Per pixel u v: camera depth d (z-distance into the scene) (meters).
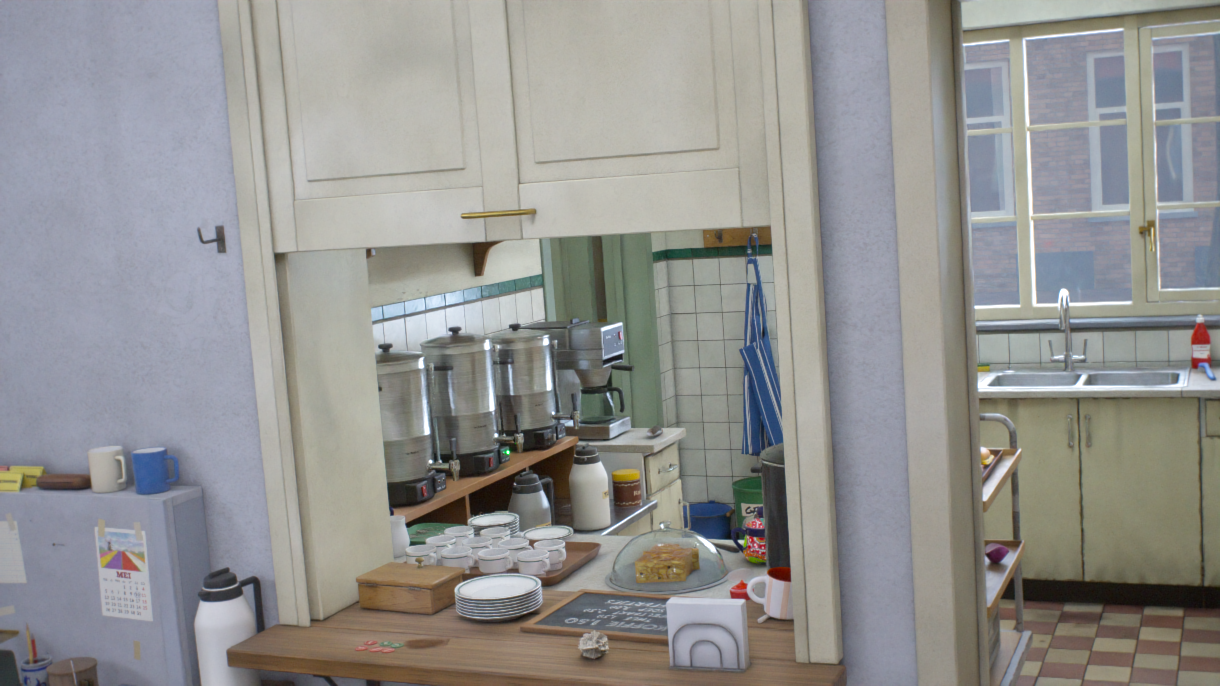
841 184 2.602
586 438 5.308
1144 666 5.086
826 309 2.644
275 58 3.003
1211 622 5.494
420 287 4.843
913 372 2.584
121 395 3.341
